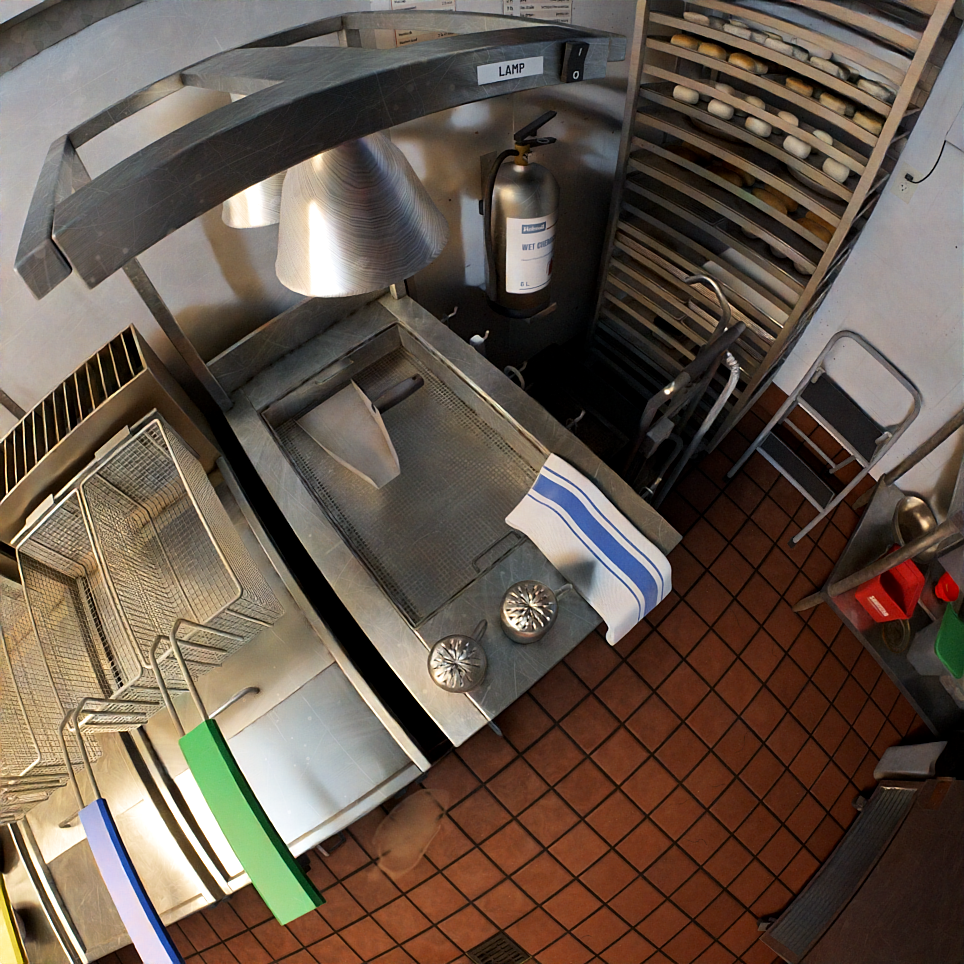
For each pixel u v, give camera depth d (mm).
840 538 1552
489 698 581
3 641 425
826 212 740
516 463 876
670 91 944
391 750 549
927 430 1168
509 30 241
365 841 1177
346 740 557
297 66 226
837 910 667
